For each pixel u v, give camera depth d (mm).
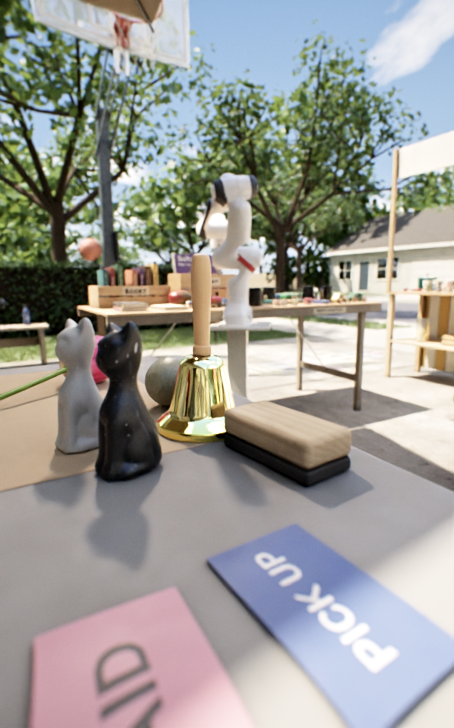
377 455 2160
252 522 253
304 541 230
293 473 301
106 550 227
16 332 6890
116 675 152
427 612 183
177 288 2549
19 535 240
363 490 290
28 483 302
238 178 1877
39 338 4647
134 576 207
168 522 253
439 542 231
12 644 170
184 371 392
